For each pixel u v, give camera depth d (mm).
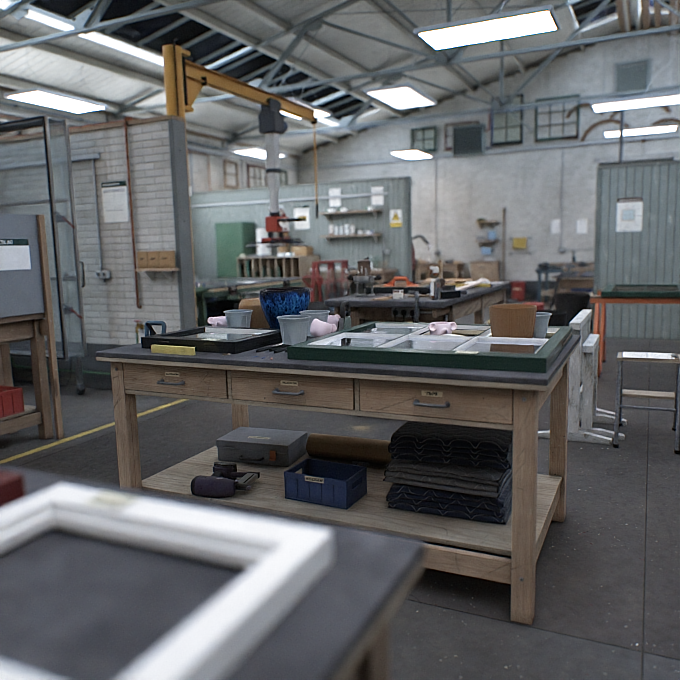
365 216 11207
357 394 2376
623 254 8394
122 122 5726
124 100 10821
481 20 5683
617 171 8289
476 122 14562
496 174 14648
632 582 2461
